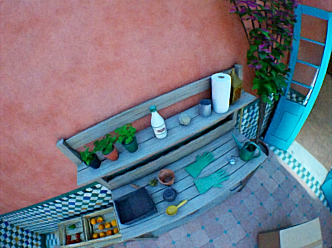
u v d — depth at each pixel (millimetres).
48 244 1232
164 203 863
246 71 909
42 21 317
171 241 1220
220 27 619
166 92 758
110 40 490
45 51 395
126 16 450
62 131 635
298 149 1489
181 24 550
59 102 547
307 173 1172
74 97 568
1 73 328
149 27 514
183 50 640
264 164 1580
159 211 826
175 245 1173
